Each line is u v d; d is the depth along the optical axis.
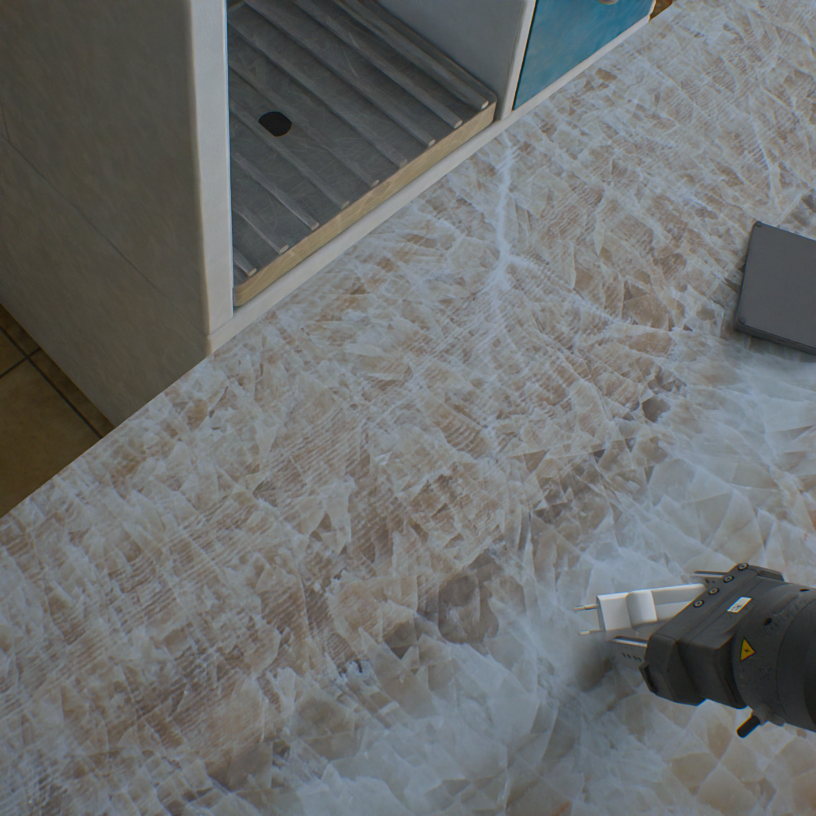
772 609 0.782
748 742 0.932
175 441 1.033
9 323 2.012
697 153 1.239
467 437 1.055
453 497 1.026
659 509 1.033
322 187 1.409
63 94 1.255
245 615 0.960
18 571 0.964
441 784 0.903
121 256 1.408
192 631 0.950
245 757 0.903
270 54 1.510
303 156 1.488
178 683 0.928
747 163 1.238
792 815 0.903
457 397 1.074
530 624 0.973
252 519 1.003
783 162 1.243
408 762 0.910
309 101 1.534
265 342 1.089
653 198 1.204
